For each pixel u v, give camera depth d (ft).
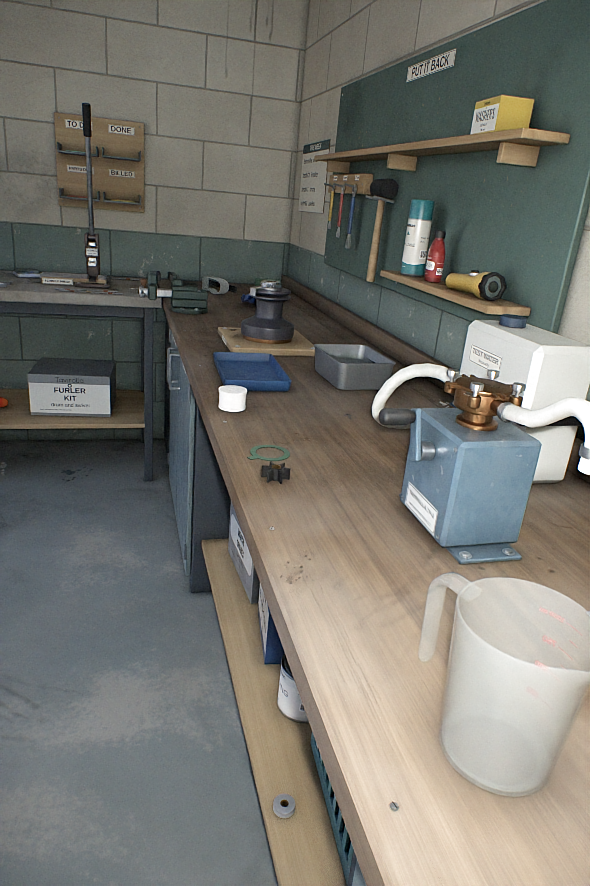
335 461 3.798
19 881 4.145
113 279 10.005
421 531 3.067
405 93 6.241
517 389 2.786
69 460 10.372
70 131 9.365
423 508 3.030
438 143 4.904
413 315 6.299
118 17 9.019
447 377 3.145
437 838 1.570
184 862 4.360
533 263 4.346
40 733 5.257
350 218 7.401
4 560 7.544
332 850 3.793
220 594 6.102
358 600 2.485
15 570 7.375
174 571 7.650
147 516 8.858
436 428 2.896
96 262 9.384
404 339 6.507
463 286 4.764
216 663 6.226
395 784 1.706
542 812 1.666
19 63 8.921
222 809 4.760
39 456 10.413
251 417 4.409
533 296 4.351
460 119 5.245
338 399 5.002
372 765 1.758
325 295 8.998
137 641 6.421
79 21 8.917
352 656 2.174
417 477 3.090
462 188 5.230
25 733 5.244
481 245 4.968
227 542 7.020
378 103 6.891
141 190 9.921
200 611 6.970
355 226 7.617
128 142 9.619
